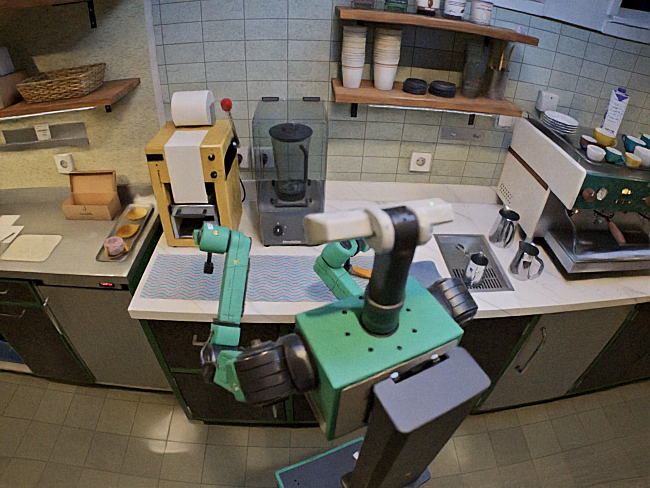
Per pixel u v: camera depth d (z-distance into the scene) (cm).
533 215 128.7
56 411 159.5
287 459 156.0
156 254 127.6
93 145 139.5
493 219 154.7
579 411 170.9
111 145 140.4
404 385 49.9
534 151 126.4
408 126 142.2
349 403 56.9
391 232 47.2
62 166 142.1
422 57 125.6
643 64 122.4
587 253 125.1
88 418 160.0
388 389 49.4
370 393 57.6
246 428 167.3
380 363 55.5
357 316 62.9
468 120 140.9
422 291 68.2
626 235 130.2
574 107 136.3
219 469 149.3
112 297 128.3
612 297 117.0
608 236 128.5
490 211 159.7
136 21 111.8
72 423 156.0
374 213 48.7
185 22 114.0
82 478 135.2
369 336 59.6
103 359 153.5
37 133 132.6
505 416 173.1
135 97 129.2
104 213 140.5
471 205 162.9
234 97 132.4
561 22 114.3
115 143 140.0
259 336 119.9
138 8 109.1
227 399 145.8
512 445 159.4
